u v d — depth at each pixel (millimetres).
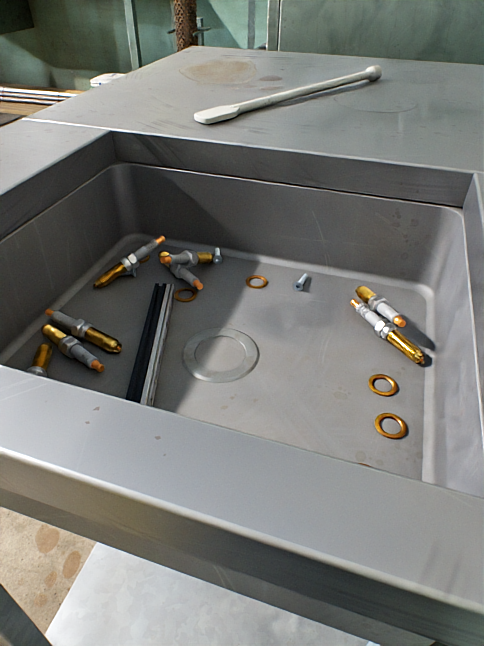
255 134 406
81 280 419
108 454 153
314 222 411
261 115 451
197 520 137
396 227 389
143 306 393
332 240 416
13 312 346
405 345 342
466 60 794
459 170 347
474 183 333
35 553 959
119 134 418
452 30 775
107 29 2853
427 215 375
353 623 204
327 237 416
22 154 366
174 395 316
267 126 424
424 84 553
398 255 405
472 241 298
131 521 153
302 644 650
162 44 2804
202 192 428
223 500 140
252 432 293
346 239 411
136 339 360
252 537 133
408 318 382
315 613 211
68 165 371
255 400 313
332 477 147
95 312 386
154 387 315
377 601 132
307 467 149
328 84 514
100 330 369
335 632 661
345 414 304
